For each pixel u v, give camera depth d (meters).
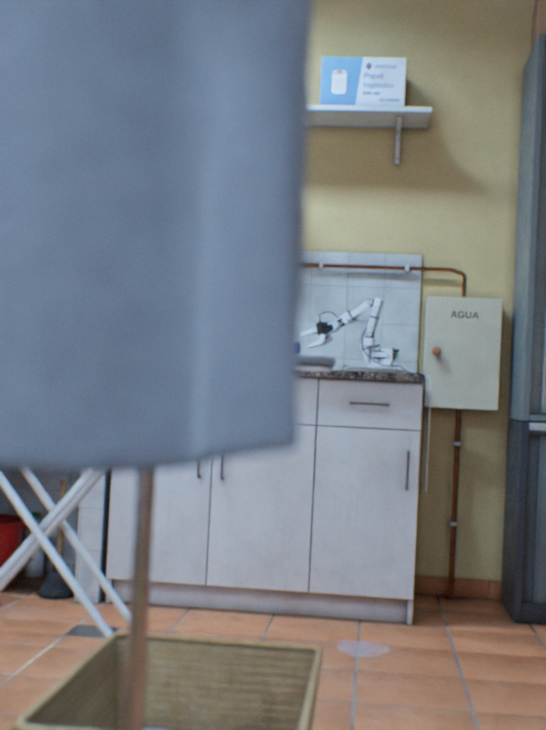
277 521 3.526
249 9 0.797
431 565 4.039
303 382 3.532
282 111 0.788
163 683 1.976
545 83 3.694
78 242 0.832
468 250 4.063
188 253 0.832
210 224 0.807
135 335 0.834
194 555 3.553
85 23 0.830
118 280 0.833
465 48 4.090
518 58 4.066
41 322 0.836
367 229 4.108
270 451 0.780
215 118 0.818
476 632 3.422
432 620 3.573
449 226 4.074
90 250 0.832
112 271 0.833
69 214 0.832
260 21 0.793
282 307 0.782
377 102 3.892
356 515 3.498
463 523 4.031
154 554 3.568
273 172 0.787
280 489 3.529
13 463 0.844
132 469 0.832
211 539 3.548
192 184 0.833
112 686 1.954
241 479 3.544
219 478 3.552
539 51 3.653
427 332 3.928
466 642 3.274
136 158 0.834
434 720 2.467
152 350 0.834
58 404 0.834
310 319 4.110
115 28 0.831
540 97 3.648
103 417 0.832
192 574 3.552
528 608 3.595
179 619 3.407
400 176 4.101
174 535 3.563
